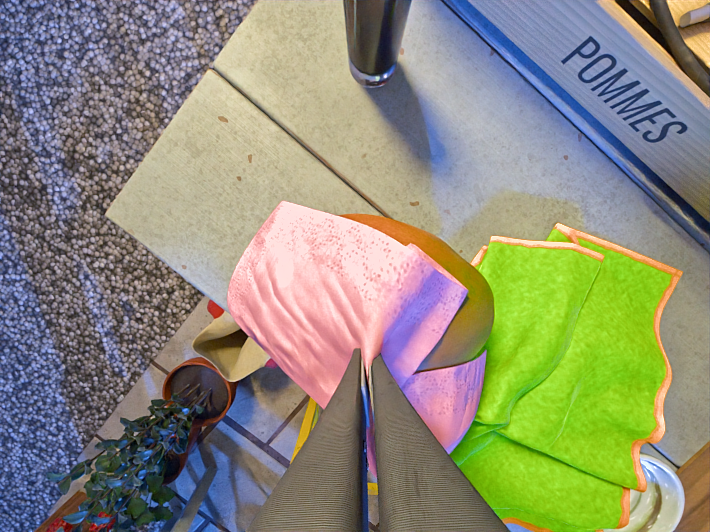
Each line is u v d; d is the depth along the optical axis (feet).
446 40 0.647
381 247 0.341
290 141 0.677
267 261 0.485
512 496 0.740
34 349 3.321
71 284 3.224
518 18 0.556
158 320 3.264
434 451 0.205
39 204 3.120
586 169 0.677
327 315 0.387
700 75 0.590
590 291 0.700
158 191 0.694
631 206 0.687
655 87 0.495
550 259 0.660
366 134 0.673
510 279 0.681
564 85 0.607
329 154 0.679
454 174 0.682
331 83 0.660
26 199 3.115
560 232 0.665
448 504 0.170
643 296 0.708
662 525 0.716
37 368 3.349
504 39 0.645
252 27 0.648
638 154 0.624
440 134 0.671
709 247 0.700
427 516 0.165
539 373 0.599
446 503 0.170
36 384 3.373
